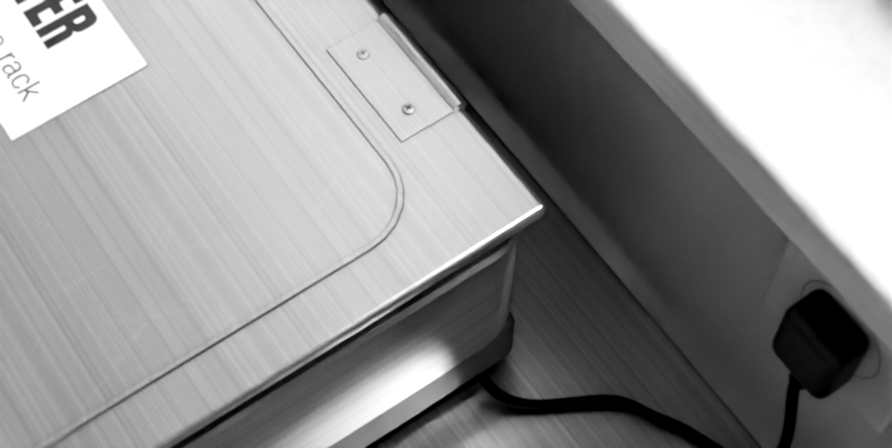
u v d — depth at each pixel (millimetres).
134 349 622
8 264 641
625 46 612
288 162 666
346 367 658
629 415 784
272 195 658
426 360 708
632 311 813
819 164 565
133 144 671
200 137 672
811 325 643
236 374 616
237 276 638
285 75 689
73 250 644
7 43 698
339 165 665
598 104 785
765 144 569
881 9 601
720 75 585
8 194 658
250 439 654
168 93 684
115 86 686
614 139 790
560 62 798
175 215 653
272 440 669
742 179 586
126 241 647
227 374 616
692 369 796
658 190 777
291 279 638
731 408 839
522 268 826
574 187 869
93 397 611
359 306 631
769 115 576
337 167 665
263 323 627
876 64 588
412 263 641
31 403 609
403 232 649
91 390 612
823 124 574
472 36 883
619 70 744
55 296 634
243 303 632
